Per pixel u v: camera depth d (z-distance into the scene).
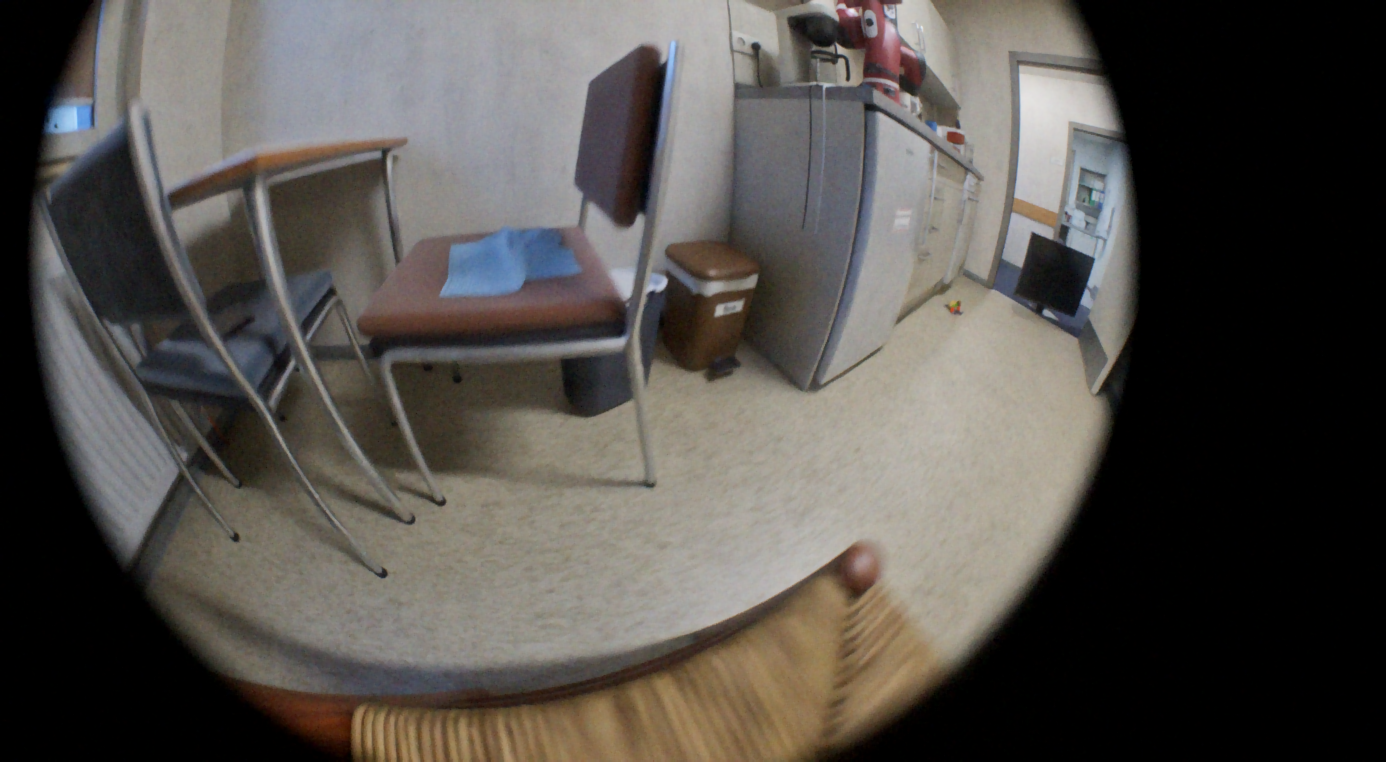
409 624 0.252
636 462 0.704
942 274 1.123
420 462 0.499
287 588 0.201
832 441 0.633
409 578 0.354
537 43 0.850
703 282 0.895
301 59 0.637
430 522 0.503
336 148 0.400
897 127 0.555
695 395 0.915
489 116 0.898
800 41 0.828
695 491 0.600
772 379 0.932
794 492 0.526
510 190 0.990
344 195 0.850
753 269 0.912
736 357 1.067
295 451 0.565
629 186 0.442
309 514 0.405
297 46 0.611
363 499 0.509
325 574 0.282
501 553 0.460
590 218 1.081
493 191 0.978
